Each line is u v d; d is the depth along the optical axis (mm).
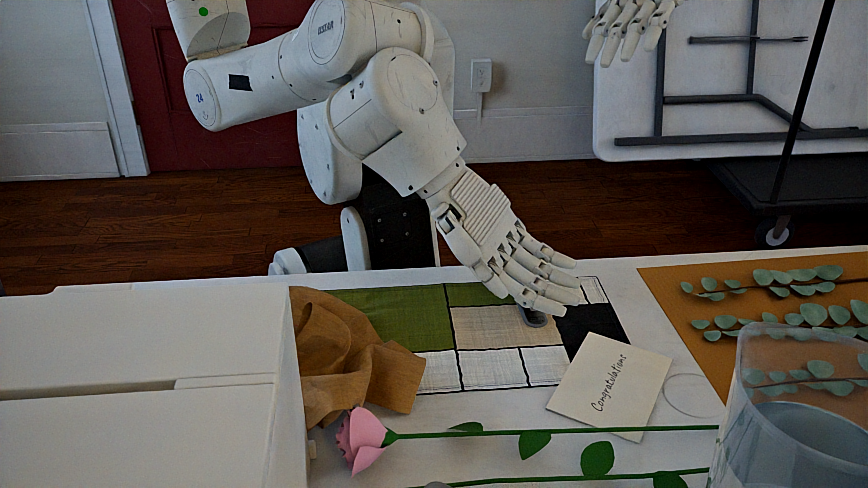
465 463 680
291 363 569
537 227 2489
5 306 544
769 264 963
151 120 2702
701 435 711
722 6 2323
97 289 566
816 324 851
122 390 481
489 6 2601
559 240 2419
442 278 934
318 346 723
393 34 668
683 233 2460
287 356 546
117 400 462
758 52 2367
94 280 2212
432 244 1172
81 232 2447
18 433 438
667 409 740
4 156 2704
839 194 2254
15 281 2206
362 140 669
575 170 2856
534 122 2841
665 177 2809
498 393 758
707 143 2420
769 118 2421
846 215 2568
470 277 936
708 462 683
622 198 2666
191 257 2322
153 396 465
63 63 2560
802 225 2509
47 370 485
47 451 427
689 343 826
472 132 2838
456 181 689
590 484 660
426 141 647
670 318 865
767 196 2241
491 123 2825
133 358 496
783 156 2130
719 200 2656
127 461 421
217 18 861
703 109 2393
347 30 638
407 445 698
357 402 678
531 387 765
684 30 2329
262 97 808
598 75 2337
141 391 483
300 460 598
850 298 900
